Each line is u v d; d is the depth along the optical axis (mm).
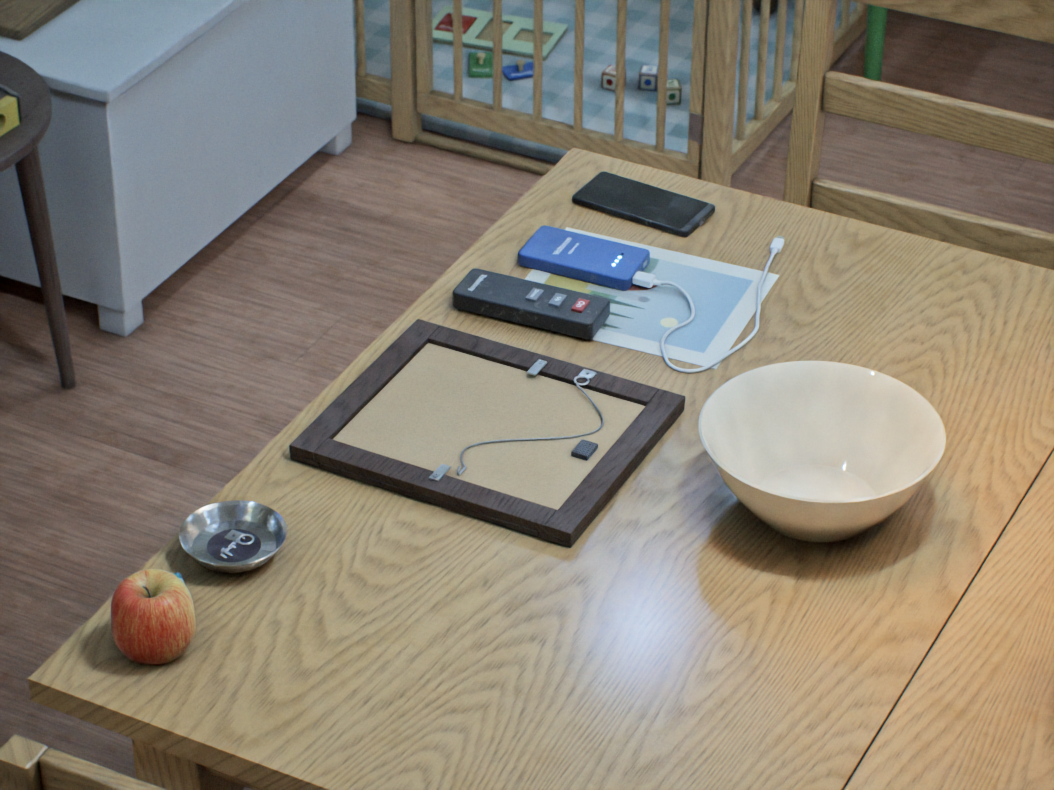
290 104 4505
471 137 4749
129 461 3982
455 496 2610
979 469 2679
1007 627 2479
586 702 2393
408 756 2335
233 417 4074
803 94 3303
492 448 2682
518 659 2441
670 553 2568
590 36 5026
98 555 3799
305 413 2754
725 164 4480
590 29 5049
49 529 3848
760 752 2341
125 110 4061
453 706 2388
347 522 2605
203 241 4369
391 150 4736
